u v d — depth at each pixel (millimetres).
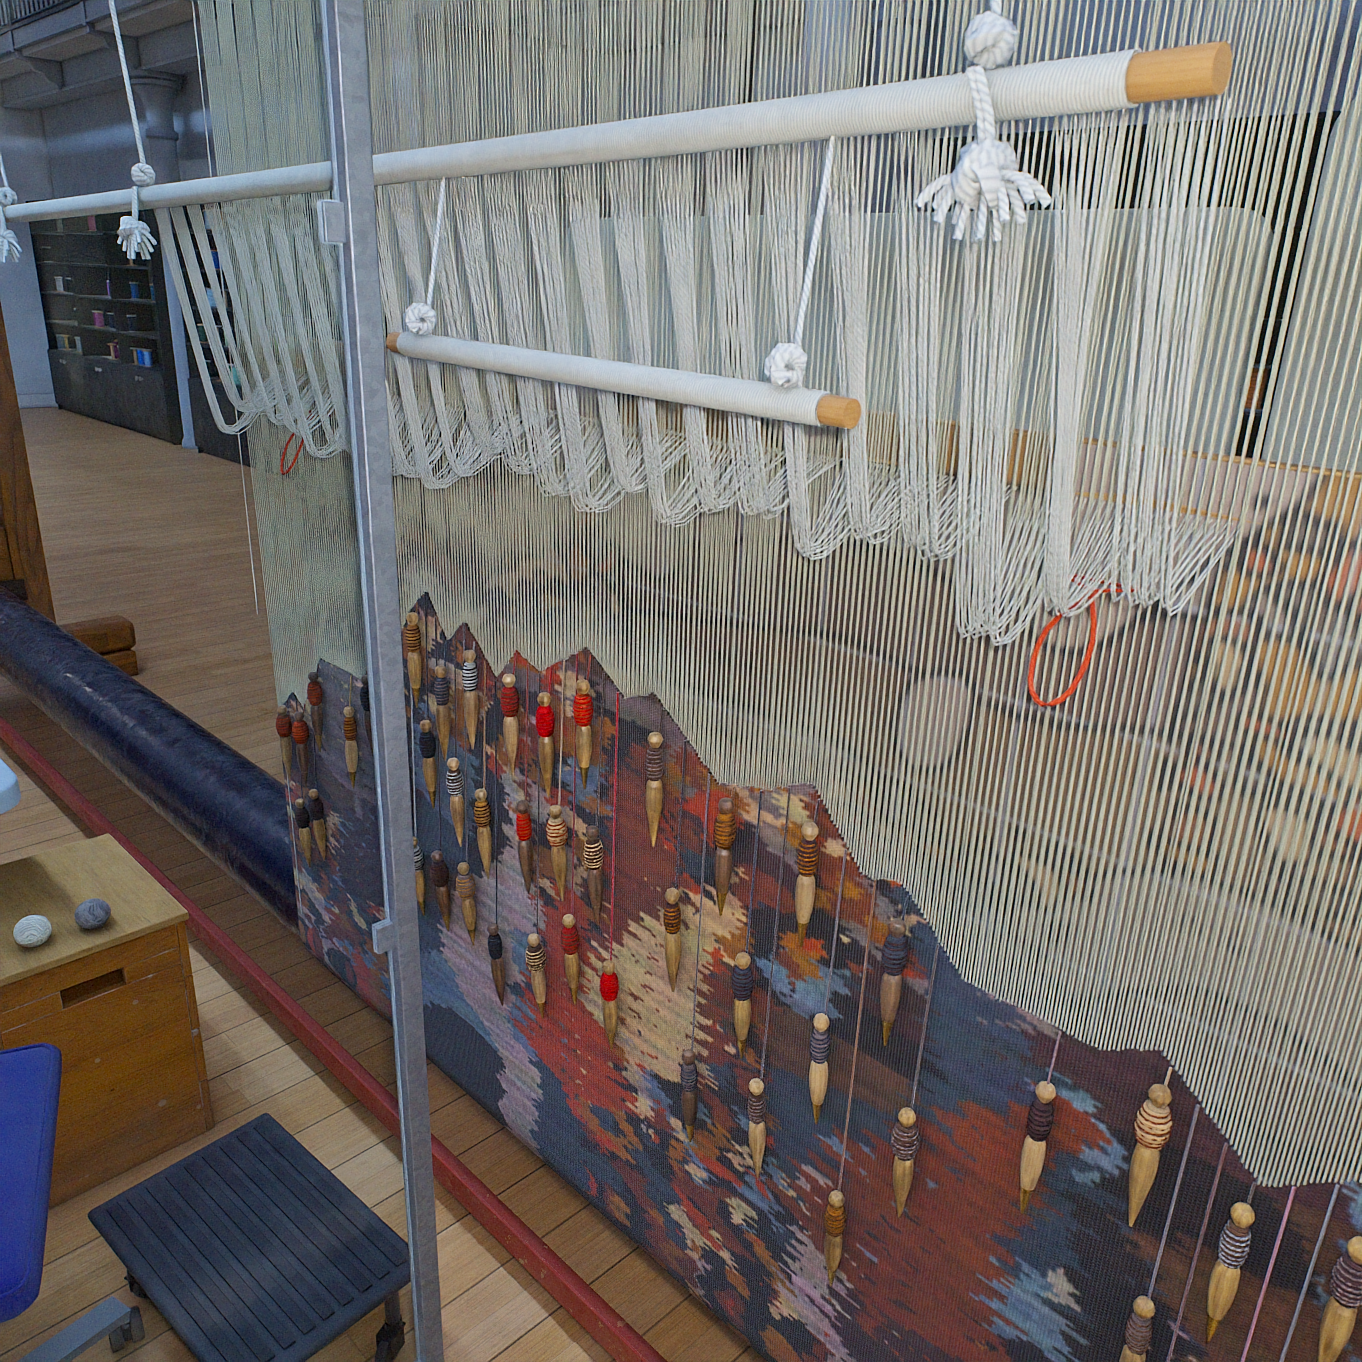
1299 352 1290
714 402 714
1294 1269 731
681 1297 1787
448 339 916
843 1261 1053
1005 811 883
